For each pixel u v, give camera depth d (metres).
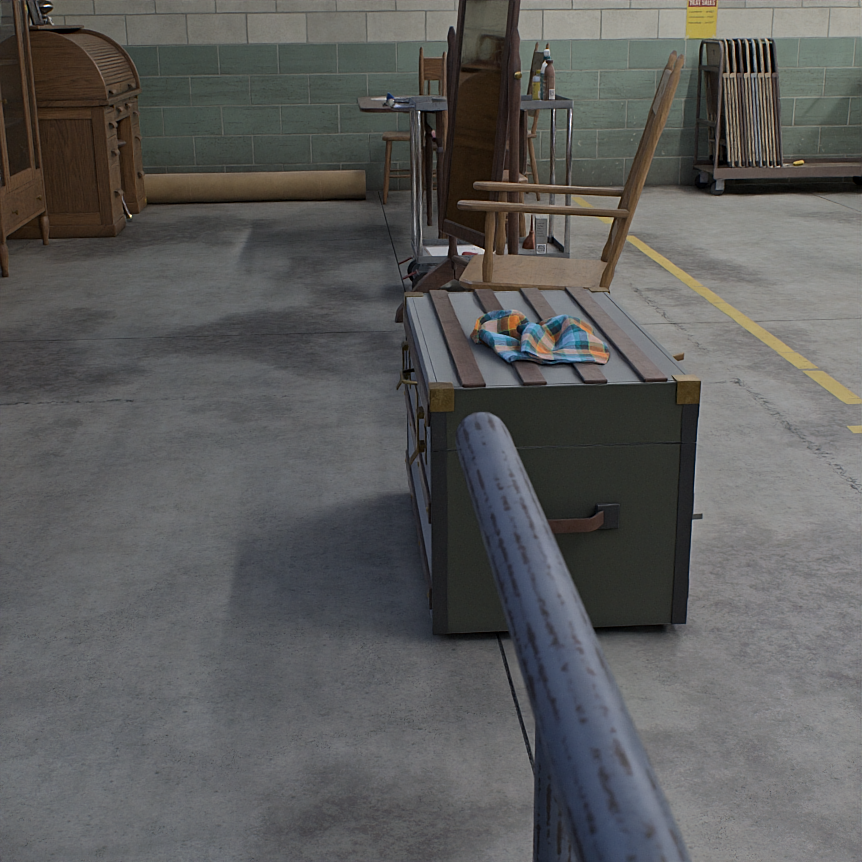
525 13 8.725
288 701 2.283
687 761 2.085
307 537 3.006
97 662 2.429
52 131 7.046
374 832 1.912
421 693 2.305
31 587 2.755
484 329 2.611
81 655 2.456
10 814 1.964
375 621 2.583
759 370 4.375
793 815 1.940
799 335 4.846
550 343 2.587
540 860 0.893
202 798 2.000
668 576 2.476
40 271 6.261
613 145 9.047
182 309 5.397
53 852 1.872
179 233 7.333
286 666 2.407
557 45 8.807
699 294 5.577
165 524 3.093
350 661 2.423
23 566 2.862
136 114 8.050
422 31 8.714
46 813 1.965
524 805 1.973
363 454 3.574
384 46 8.726
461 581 2.447
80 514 3.161
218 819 1.947
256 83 8.739
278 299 5.569
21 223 6.410
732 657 2.421
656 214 7.840
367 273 6.116
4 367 4.520
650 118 4.004
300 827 1.925
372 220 7.725
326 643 2.494
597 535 2.438
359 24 8.670
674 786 2.017
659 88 3.974
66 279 6.057
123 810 1.971
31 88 6.734
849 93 9.052
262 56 8.689
